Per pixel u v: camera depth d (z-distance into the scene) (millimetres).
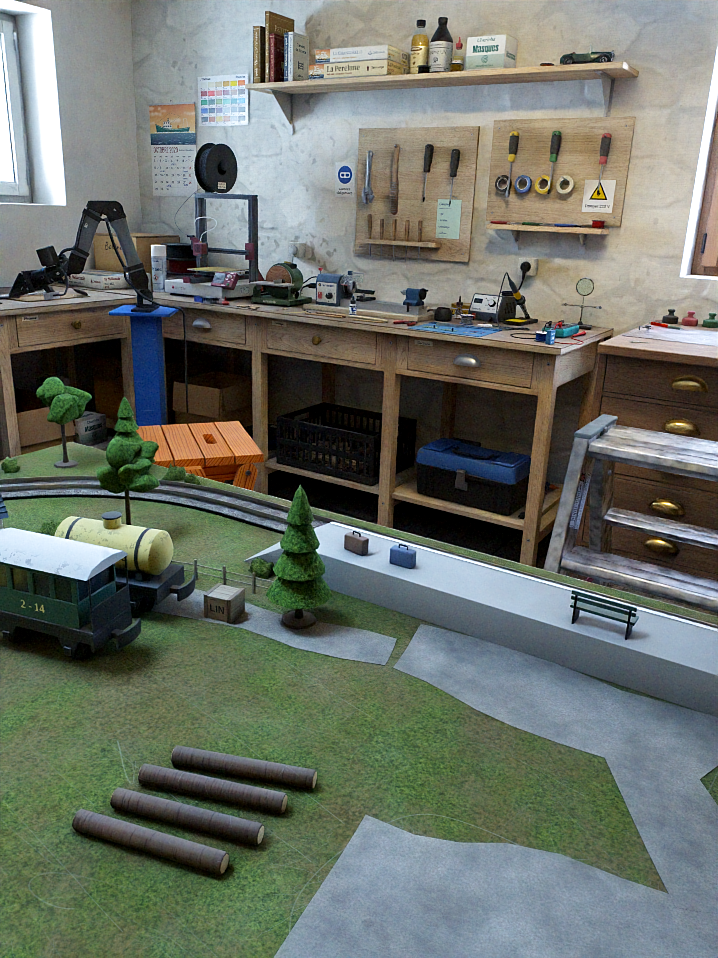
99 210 2841
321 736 634
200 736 628
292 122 3405
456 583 815
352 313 2934
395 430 2890
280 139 3470
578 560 1577
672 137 2651
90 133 3681
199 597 848
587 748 631
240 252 3350
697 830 550
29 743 612
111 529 796
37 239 3558
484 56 2784
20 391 3392
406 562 842
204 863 496
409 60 3062
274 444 3447
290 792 572
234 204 3695
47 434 3133
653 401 2205
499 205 3005
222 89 3559
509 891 495
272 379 3840
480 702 685
